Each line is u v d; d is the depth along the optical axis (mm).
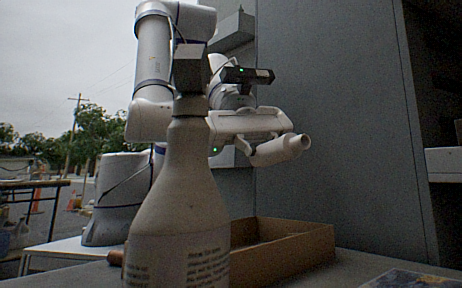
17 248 3093
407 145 592
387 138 623
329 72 762
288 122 753
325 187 704
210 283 272
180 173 301
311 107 781
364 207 629
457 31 846
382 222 597
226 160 1401
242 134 665
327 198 695
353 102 696
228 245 301
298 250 508
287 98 848
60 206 9058
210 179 315
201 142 323
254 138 701
